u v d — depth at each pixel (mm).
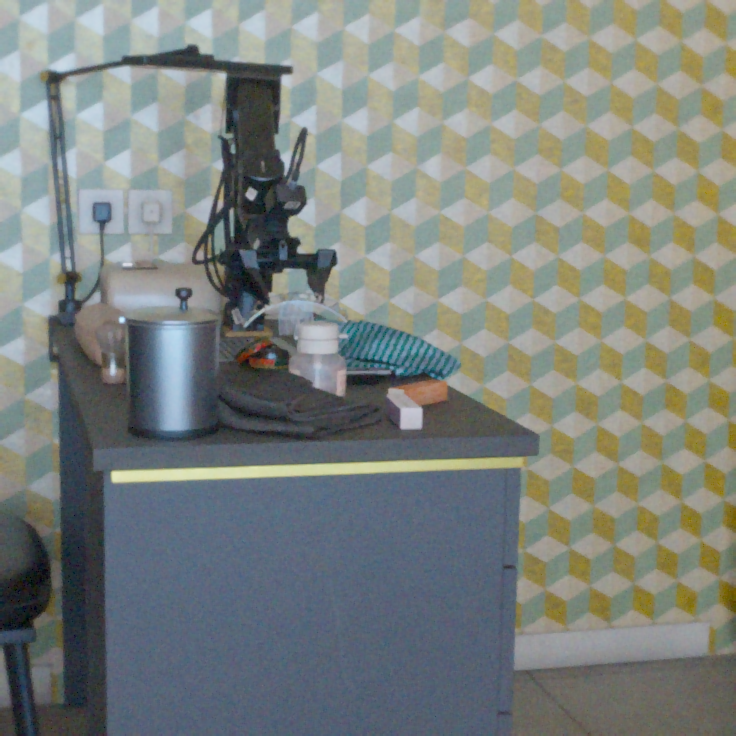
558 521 3034
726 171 3006
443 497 1657
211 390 1616
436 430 1672
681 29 2935
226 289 2429
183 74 2711
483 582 1685
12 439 2737
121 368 1949
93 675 1844
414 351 2090
